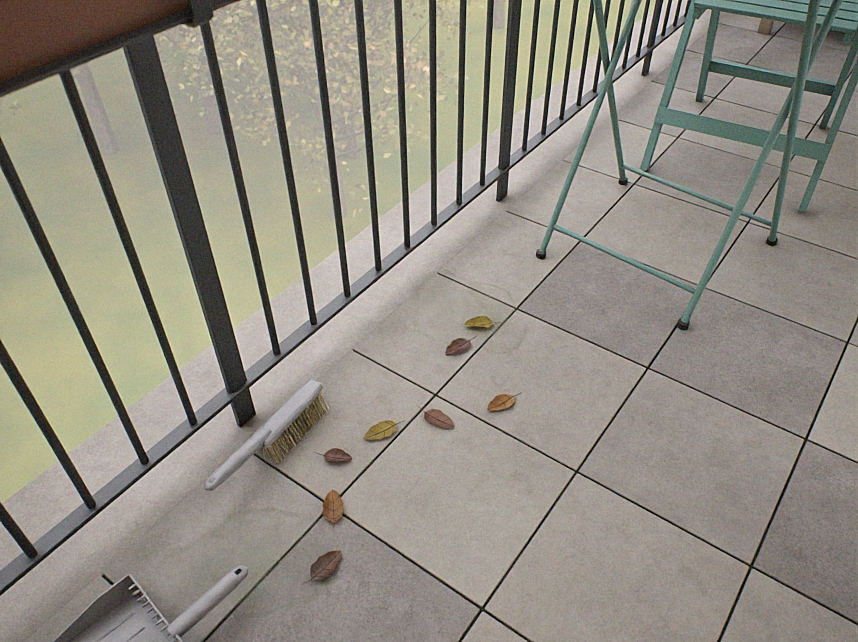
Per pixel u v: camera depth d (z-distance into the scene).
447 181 1.934
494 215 1.816
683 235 1.737
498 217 1.809
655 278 1.620
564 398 1.368
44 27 0.583
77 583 1.114
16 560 1.041
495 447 1.287
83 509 1.101
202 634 1.050
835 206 1.815
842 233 1.732
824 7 1.575
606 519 1.177
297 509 1.200
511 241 1.729
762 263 1.654
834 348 1.453
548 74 1.807
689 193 1.743
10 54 0.570
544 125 1.901
